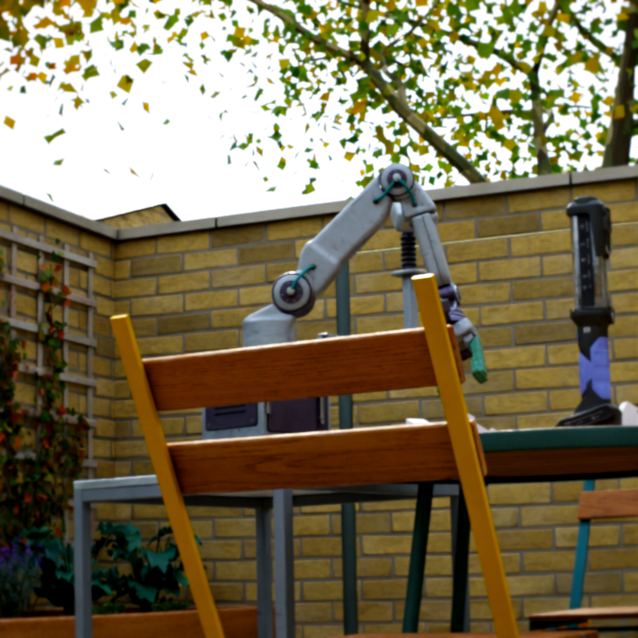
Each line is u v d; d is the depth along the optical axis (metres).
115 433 5.559
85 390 5.393
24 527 4.958
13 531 4.879
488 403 4.998
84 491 2.806
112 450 5.529
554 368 4.925
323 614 5.126
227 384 1.705
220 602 5.291
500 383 4.992
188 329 5.497
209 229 5.520
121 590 5.105
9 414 4.902
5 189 4.981
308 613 5.148
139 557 5.445
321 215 5.346
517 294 5.012
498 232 5.069
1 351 4.880
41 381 5.116
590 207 2.184
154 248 5.606
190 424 5.437
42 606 5.012
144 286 5.599
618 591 4.731
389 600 5.040
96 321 5.504
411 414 5.103
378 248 5.240
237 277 5.446
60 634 3.888
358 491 2.636
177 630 4.466
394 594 5.033
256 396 1.692
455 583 2.578
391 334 1.589
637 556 4.724
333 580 5.132
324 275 2.886
